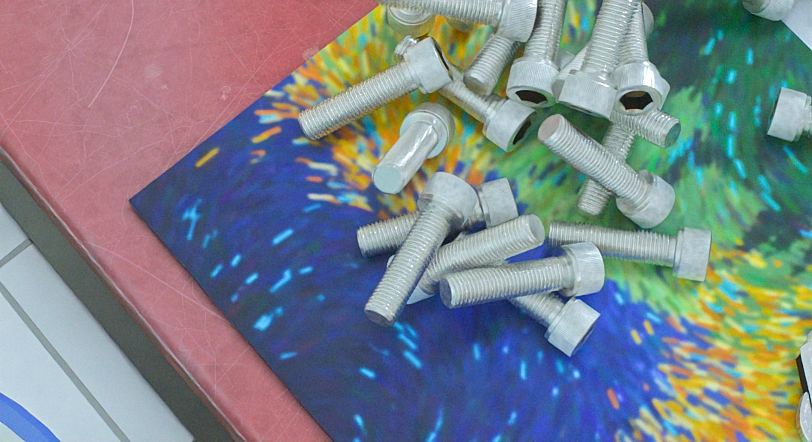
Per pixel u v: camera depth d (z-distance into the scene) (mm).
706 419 564
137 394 624
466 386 569
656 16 611
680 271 568
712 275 580
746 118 598
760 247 583
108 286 620
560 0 584
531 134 597
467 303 548
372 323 576
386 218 588
